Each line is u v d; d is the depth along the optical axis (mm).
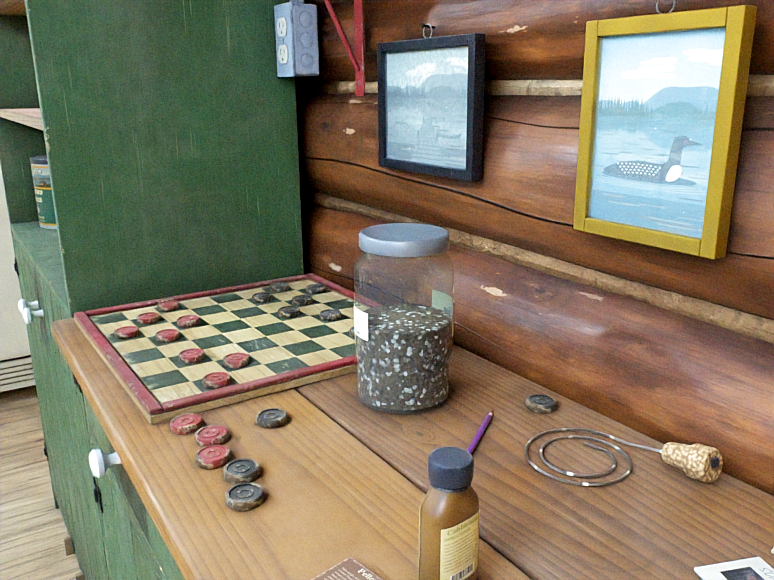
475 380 774
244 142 1111
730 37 521
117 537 949
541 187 739
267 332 902
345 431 662
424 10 871
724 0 547
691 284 638
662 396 653
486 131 819
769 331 602
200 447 635
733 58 521
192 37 1032
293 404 719
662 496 553
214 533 512
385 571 470
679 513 531
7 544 1788
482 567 473
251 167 1127
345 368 790
